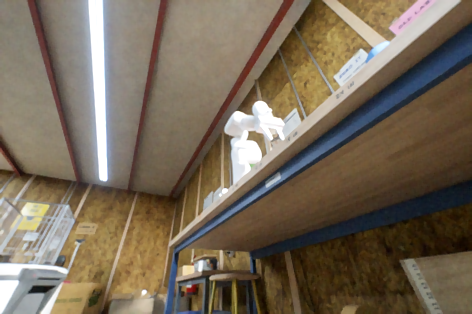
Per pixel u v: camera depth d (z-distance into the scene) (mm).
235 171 976
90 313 3214
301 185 652
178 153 4276
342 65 1447
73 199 4851
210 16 2178
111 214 5082
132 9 2095
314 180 626
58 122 3384
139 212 5448
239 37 2371
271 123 808
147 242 5140
